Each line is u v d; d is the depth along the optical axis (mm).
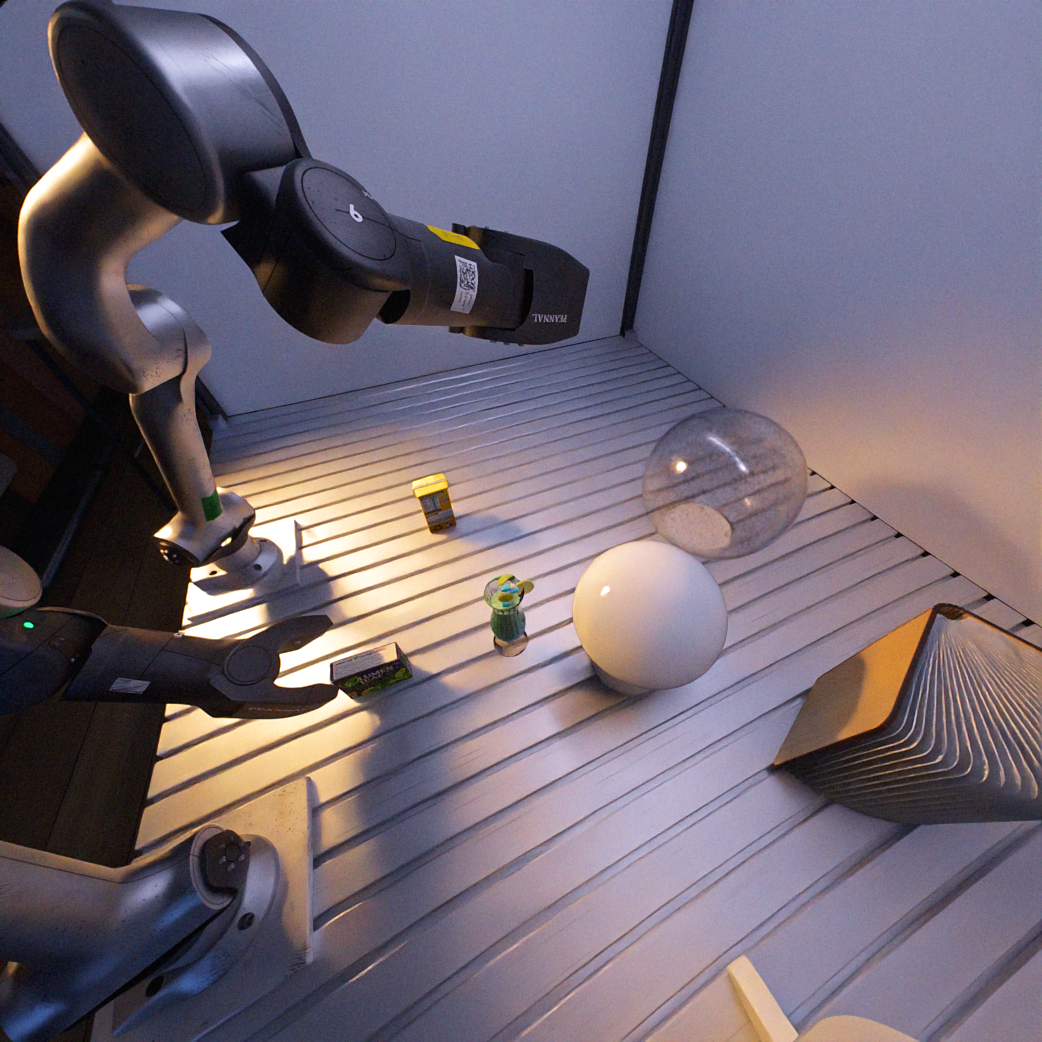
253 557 661
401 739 518
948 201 578
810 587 671
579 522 766
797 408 854
